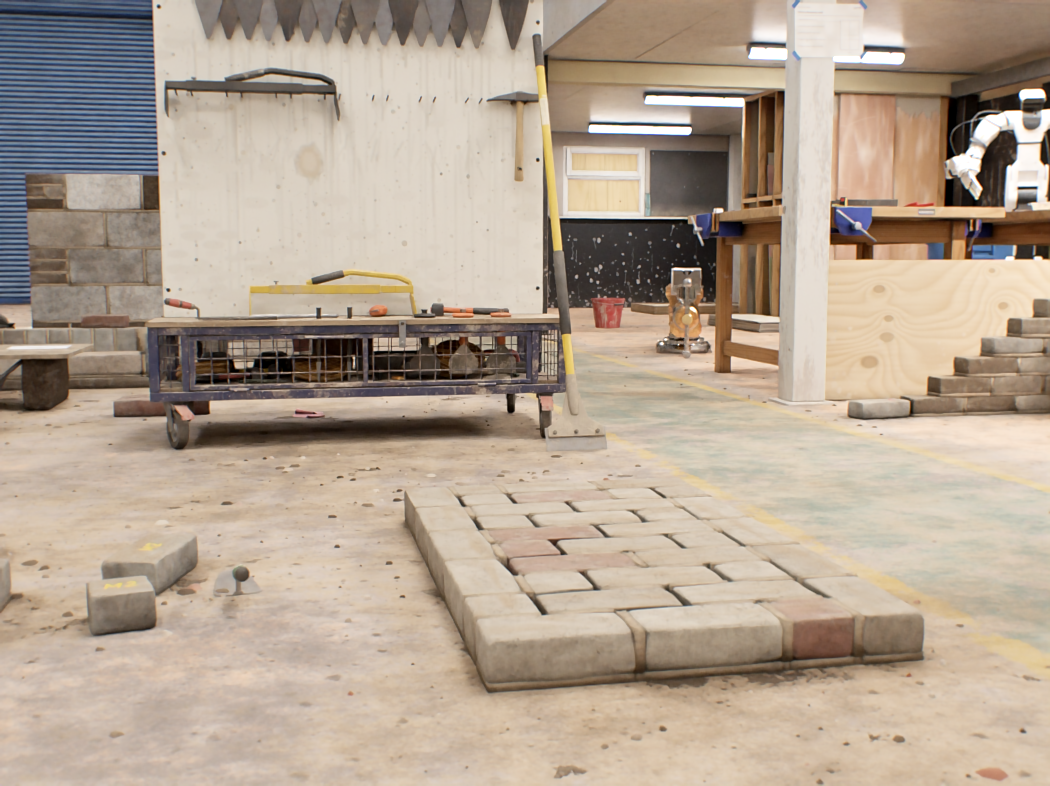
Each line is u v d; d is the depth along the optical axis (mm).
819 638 1702
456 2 3963
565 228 14857
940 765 1377
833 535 2534
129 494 2985
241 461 3478
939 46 8932
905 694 1603
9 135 16131
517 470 3325
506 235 4098
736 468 3356
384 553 2379
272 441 3865
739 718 1519
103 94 16316
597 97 11673
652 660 1651
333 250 3983
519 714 1532
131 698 1589
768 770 1363
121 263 7153
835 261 4917
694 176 15114
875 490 3032
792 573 1961
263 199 3918
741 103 11496
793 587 1861
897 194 10430
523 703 1571
